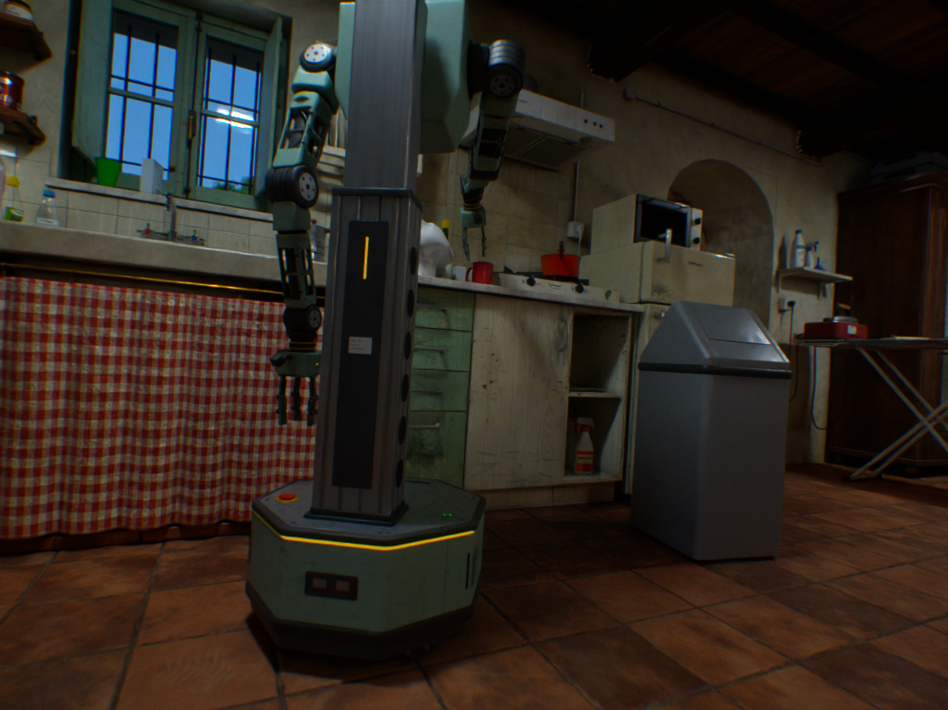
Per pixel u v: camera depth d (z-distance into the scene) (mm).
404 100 1027
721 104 3313
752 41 2829
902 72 3022
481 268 1987
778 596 1414
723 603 1348
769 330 3569
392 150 1028
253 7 2122
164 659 960
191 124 2101
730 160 3363
